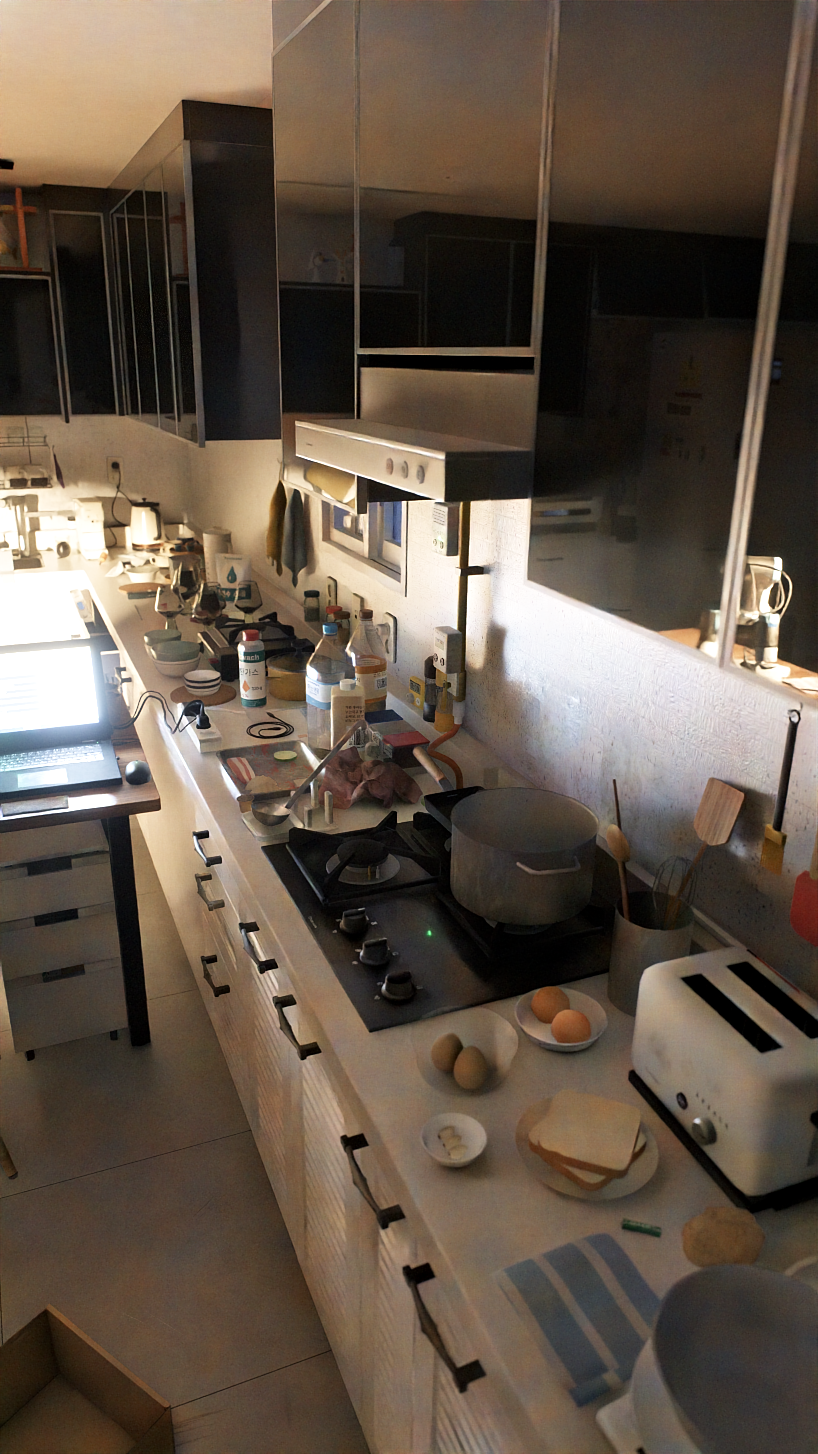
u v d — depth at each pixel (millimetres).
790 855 1325
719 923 1483
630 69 908
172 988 2834
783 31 738
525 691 1956
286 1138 1819
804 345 761
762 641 845
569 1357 920
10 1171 2159
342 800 2082
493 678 2078
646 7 876
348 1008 1426
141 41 2122
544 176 1062
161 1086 2453
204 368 2853
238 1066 2228
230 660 2793
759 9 757
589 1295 980
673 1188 1122
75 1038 2498
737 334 826
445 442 1245
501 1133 1199
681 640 947
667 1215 1086
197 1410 1693
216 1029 2460
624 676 1633
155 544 4643
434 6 1242
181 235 2795
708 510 888
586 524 1073
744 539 848
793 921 1272
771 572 825
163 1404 1534
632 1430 846
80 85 2479
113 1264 1966
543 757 1921
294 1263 1977
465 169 1222
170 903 3011
